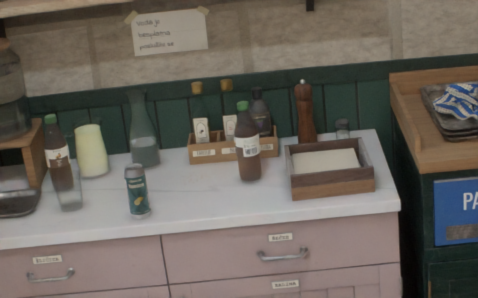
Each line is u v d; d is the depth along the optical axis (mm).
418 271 2553
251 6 2610
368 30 2662
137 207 2322
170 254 2375
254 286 2432
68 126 2717
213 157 2628
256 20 2627
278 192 2425
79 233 2308
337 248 2402
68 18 2579
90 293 2407
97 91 2670
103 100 2684
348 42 2673
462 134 2376
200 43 2638
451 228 2384
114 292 2411
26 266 2360
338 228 2377
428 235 2384
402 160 2665
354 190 2376
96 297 2414
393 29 2669
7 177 2661
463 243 2415
